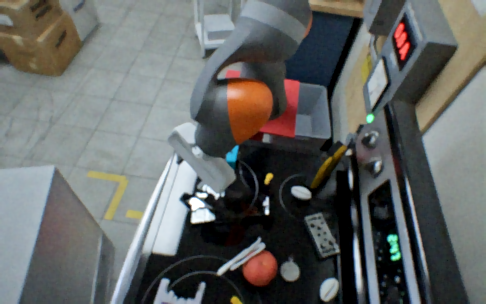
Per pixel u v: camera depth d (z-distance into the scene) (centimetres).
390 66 119.9
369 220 77.3
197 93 61.9
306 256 83.3
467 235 81.8
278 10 57.7
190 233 84.4
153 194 100.7
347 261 83.4
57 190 115.8
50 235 108.3
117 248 182.4
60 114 238.7
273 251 83.4
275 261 75.6
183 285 76.4
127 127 236.7
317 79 242.3
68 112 240.6
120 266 176.6
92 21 301.9
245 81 63.4
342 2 198.6
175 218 86.6
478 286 76.0
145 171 215.1
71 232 125.5
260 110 61.6
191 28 321.3
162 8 339.0
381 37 161.0
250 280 73.8
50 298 106.0
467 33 92.3
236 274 79.0
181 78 274.6
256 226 87.2
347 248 85.6
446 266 57.2
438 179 97.5
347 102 203.8
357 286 79.6
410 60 104.3
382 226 71.7
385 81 119.3
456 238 85.6
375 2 140.9
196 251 81.6
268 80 112.0
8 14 222.1
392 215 69.2
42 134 226.2
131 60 283.3
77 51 283.6
